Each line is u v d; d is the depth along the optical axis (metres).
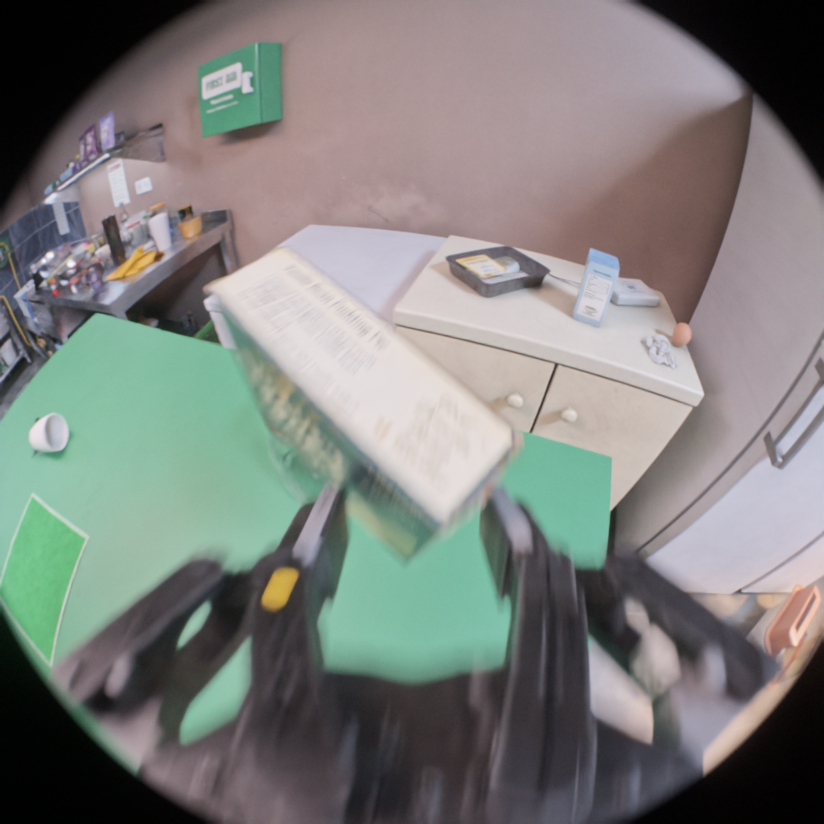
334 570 0.094
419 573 0.415
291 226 1.294
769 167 0.400
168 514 0.437
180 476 0.483
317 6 0.551
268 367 0.103
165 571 0.377
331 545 0.092
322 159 1.048
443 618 0.376
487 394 0.731
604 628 0.069
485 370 0.689
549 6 0.437
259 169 1.119
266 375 0.110
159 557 0.389
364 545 0.437
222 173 1.154
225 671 0.302
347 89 0.824
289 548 0.076
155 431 0.539
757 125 0.373
